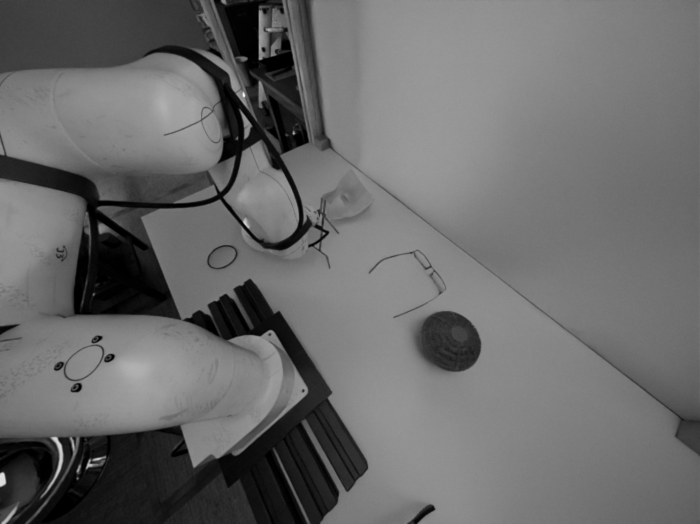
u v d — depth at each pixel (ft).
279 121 4.580
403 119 1.619
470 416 1.266
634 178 0.901
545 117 1.011
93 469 2.850
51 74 0.532
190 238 1.963
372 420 1.262
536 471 1.142
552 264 1.345
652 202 0.898
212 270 1.790
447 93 1.285
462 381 1.357
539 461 1.162
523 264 1.496
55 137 0.546
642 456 1.167
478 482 1.123
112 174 0.663
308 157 2.557
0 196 0.543
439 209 1.819
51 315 0.580
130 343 0.480
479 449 1.190
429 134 1.519
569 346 1.454
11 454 2.709
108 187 5.761
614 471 1.138
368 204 2.004
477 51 1.074
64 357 0.452
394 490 1.112
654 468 1.142
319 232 1.979
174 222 2.064
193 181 5.831
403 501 1.092
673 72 0.715
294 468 1.062
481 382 1.353
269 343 1.111
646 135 0.821
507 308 1.593
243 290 1.564
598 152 0.940
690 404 1.178
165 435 3.060
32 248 0.587
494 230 1.528
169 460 2.923
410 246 1.887
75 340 0.476
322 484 1.032
